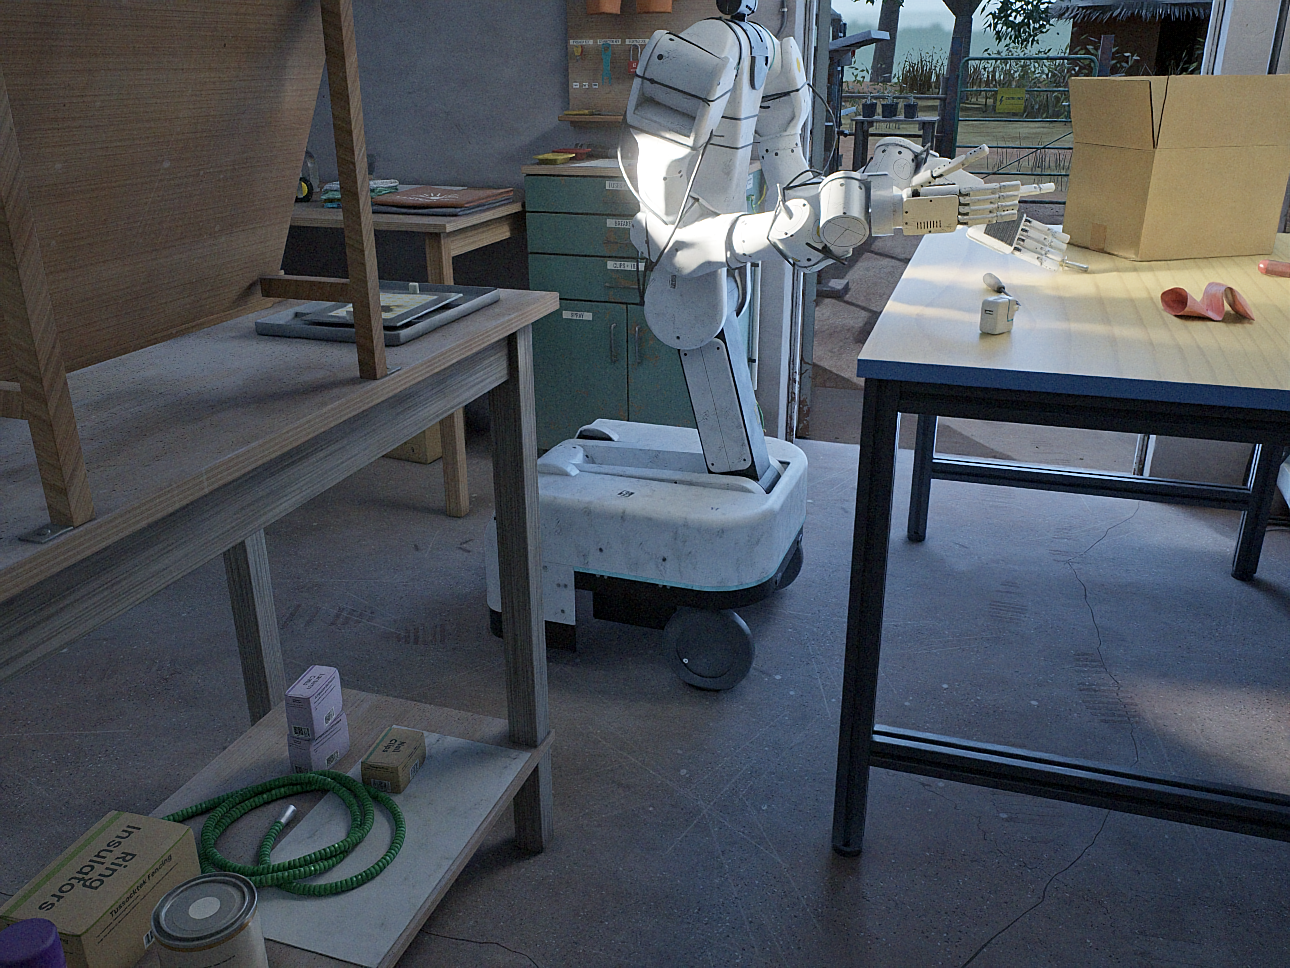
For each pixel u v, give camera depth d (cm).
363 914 132.1
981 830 176.0
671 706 210.4
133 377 107.8
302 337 122.0
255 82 92.8
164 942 112.8
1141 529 287.1
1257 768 190.8
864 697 159.3
